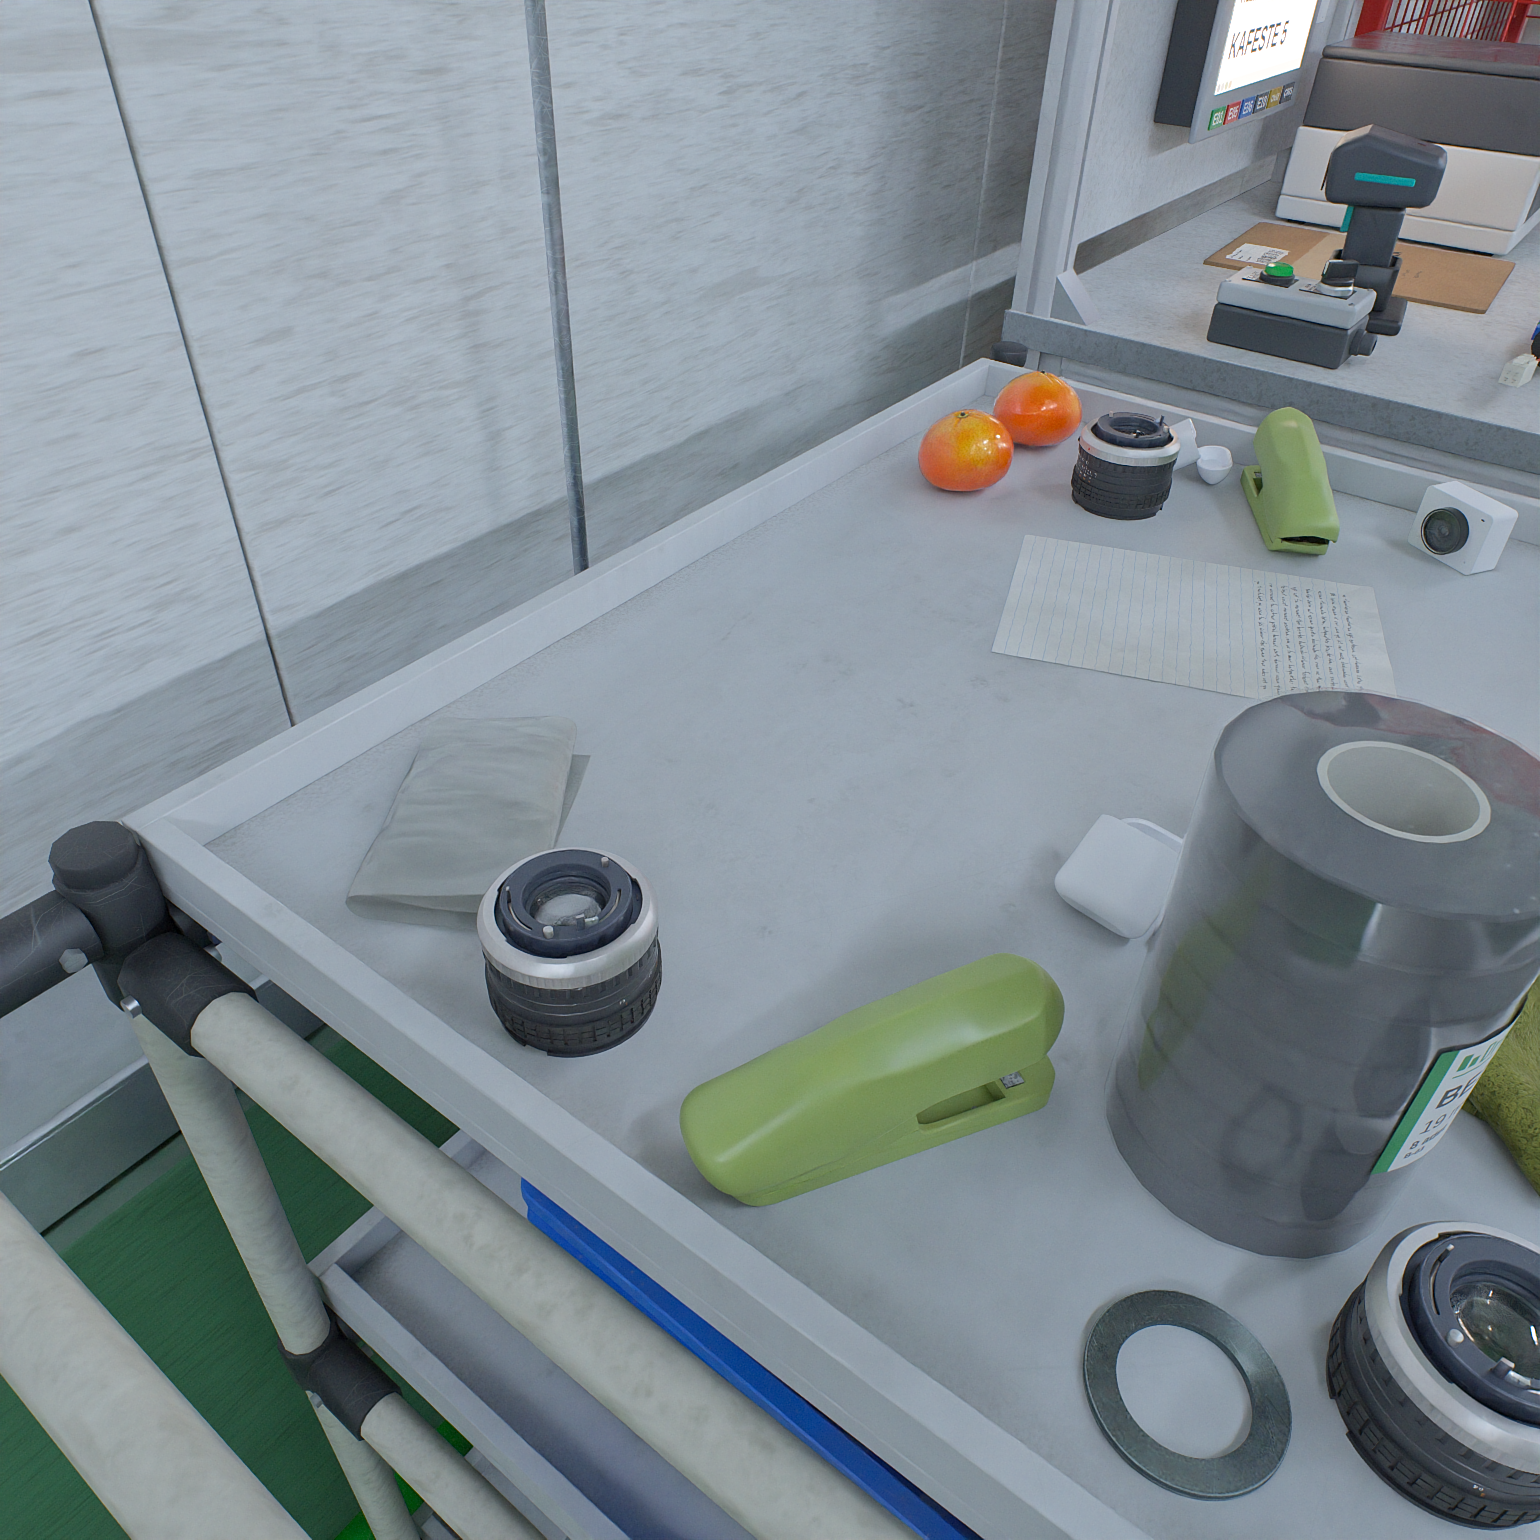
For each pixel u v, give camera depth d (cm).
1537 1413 28.6
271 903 44.7
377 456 83.0
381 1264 72.6
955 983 38.5
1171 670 63.4
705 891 49.3
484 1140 40.3
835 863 50.8
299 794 53.7
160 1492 29.9
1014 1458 29.9
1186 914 33.8
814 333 120.1
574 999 40.4
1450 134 128.4
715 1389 35.0
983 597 69.3
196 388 70.8
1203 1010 33.6
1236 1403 33.5
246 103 66.5
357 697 55.5
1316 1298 36.0
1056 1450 32.4
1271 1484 31.8
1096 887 46.9
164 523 72.3
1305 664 64.2
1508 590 71.4
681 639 64.8
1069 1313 35.4
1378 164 103.4
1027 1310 35.4
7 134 58.0
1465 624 68.1
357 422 80.6
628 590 67.6
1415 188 103.1
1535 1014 41.5
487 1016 43.8
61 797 73.8
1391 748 32.8
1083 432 77.6
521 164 83.2
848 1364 31.6
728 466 117.1
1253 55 117.2
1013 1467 29.7
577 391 96.3
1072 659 64.1
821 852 51.4
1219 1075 34.0
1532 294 121.1
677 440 109.1
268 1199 60.9
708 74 94.3
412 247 78.7
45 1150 63.8
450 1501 63.9
